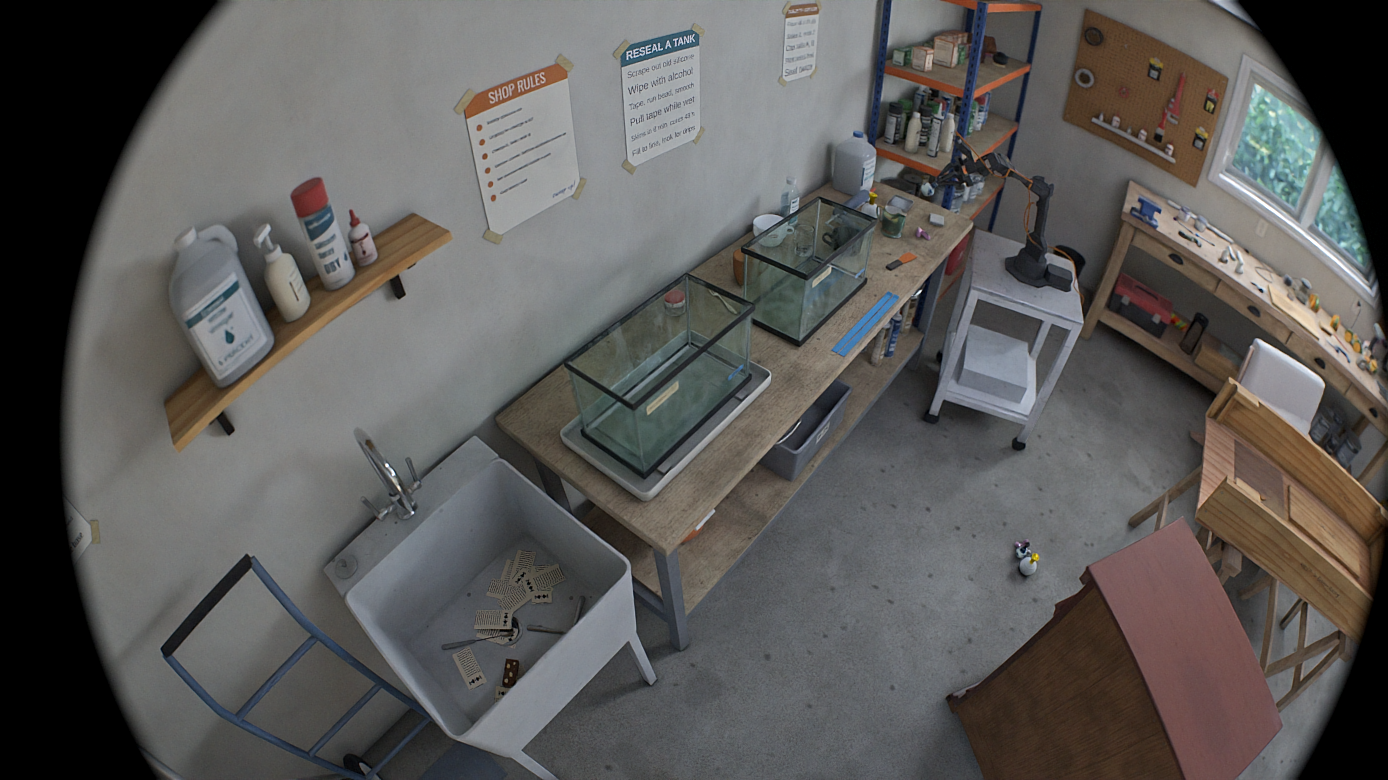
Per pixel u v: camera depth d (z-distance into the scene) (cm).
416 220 104.0
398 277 109.9
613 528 205.5
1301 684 136.4
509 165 120.6
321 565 124.9
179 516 82.8
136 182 50.3
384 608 131.9
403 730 173.9
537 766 147.1
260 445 97.8
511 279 139.9
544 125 121.9
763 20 158.2
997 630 204.0
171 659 73.8
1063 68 266.3
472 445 149.4
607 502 139.1
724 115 171.2
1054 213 335.5
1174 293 304.0
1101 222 315.1
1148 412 278.1
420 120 95.9
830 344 174.9
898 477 250.7
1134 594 105.7
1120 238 262.6
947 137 250.6
